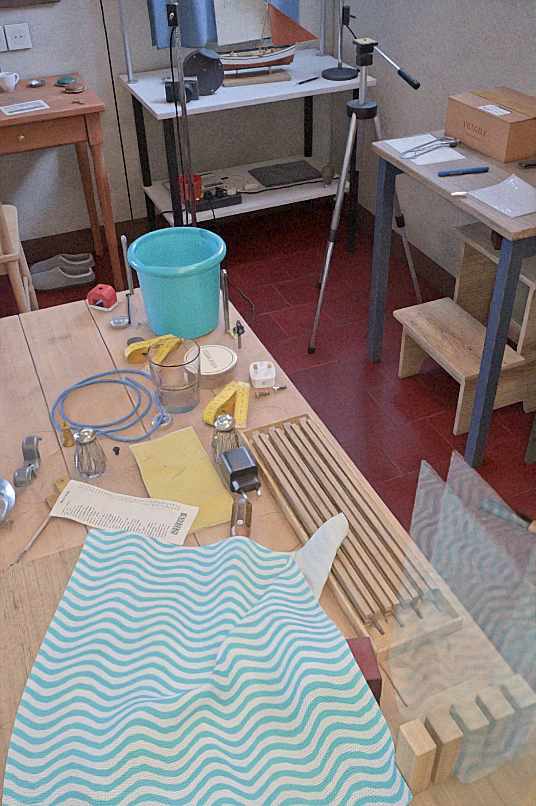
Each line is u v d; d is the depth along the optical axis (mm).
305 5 3180
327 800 711
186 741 734
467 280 2467
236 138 3390
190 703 738
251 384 1227
